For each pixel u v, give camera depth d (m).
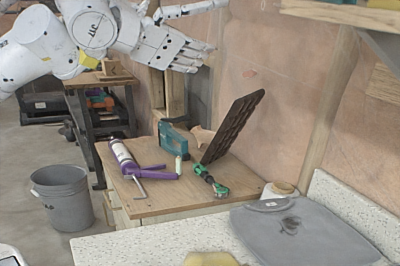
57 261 1.918
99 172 2.455
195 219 0.813
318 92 0.797
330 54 0.748
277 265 0.653
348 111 0.722
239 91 1.113
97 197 2.460
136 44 0.612
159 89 2.101
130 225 1.049
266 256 0.674
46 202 1.974
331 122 0.807
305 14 0.424
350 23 0.369
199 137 1.225
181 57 0.692
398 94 0.588
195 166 1.073
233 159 1.187
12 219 2.232
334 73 0.732
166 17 0.595
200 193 1.003
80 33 0.552
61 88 4.085
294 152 0.940
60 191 1.899
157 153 1.218
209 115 1.653
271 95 0.980
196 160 1.177
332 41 0.737
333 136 0.787
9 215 2.268
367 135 0.697
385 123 0.652
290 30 0.861
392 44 0.409
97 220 2.235
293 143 0.930
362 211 0.732
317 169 0.835
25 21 0.556
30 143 3.202
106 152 1.219
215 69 1.223
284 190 0.915
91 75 2.177
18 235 2.100
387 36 0.400
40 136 3.338
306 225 0.758
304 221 0.775
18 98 3.545
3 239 2.067
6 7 0.870
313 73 0.798
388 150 0.663
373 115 0.671
